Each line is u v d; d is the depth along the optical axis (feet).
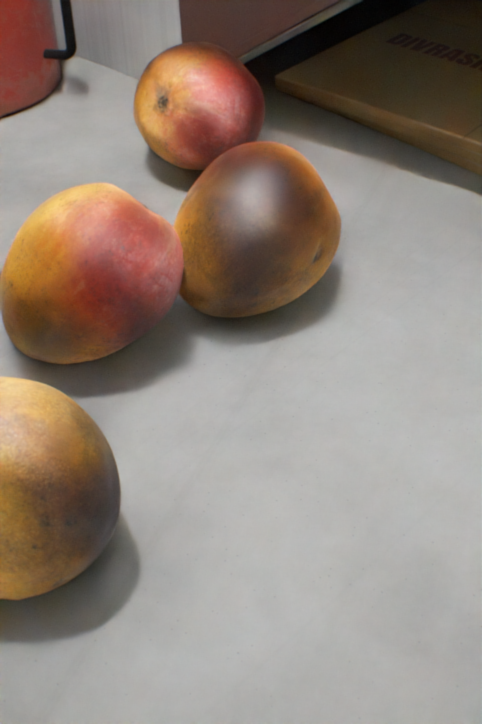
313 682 1.589
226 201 2.161
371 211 2.732
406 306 2.385
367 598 1.721
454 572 1.755
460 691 1.556
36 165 3.036
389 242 2.607
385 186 2.838
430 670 1.594
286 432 2.064
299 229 2.165
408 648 1.632
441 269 2.502
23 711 1.556
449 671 1.589
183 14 3.119
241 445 2.040
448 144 2.893
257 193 2.155
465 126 2.883
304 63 3.289
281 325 2.347
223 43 3.052
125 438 2.068
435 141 2.925
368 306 2.391
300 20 2.699
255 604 1.723
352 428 2.065
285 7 2.768
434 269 2.503
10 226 2.756
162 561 1.808
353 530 1.848
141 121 2.770
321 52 3.655
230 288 2.175
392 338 2.292
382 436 2.042
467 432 2.038
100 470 1.566
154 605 1.729
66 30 3.218
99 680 1.605
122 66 3.554
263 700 1.566
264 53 3.664
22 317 2.081
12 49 3.187
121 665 1.629
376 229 2.659
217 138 2.699
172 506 1.915
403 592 1.727
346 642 1.650
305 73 3.220
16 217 2.793
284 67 3.549
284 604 1.720
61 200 2.057
